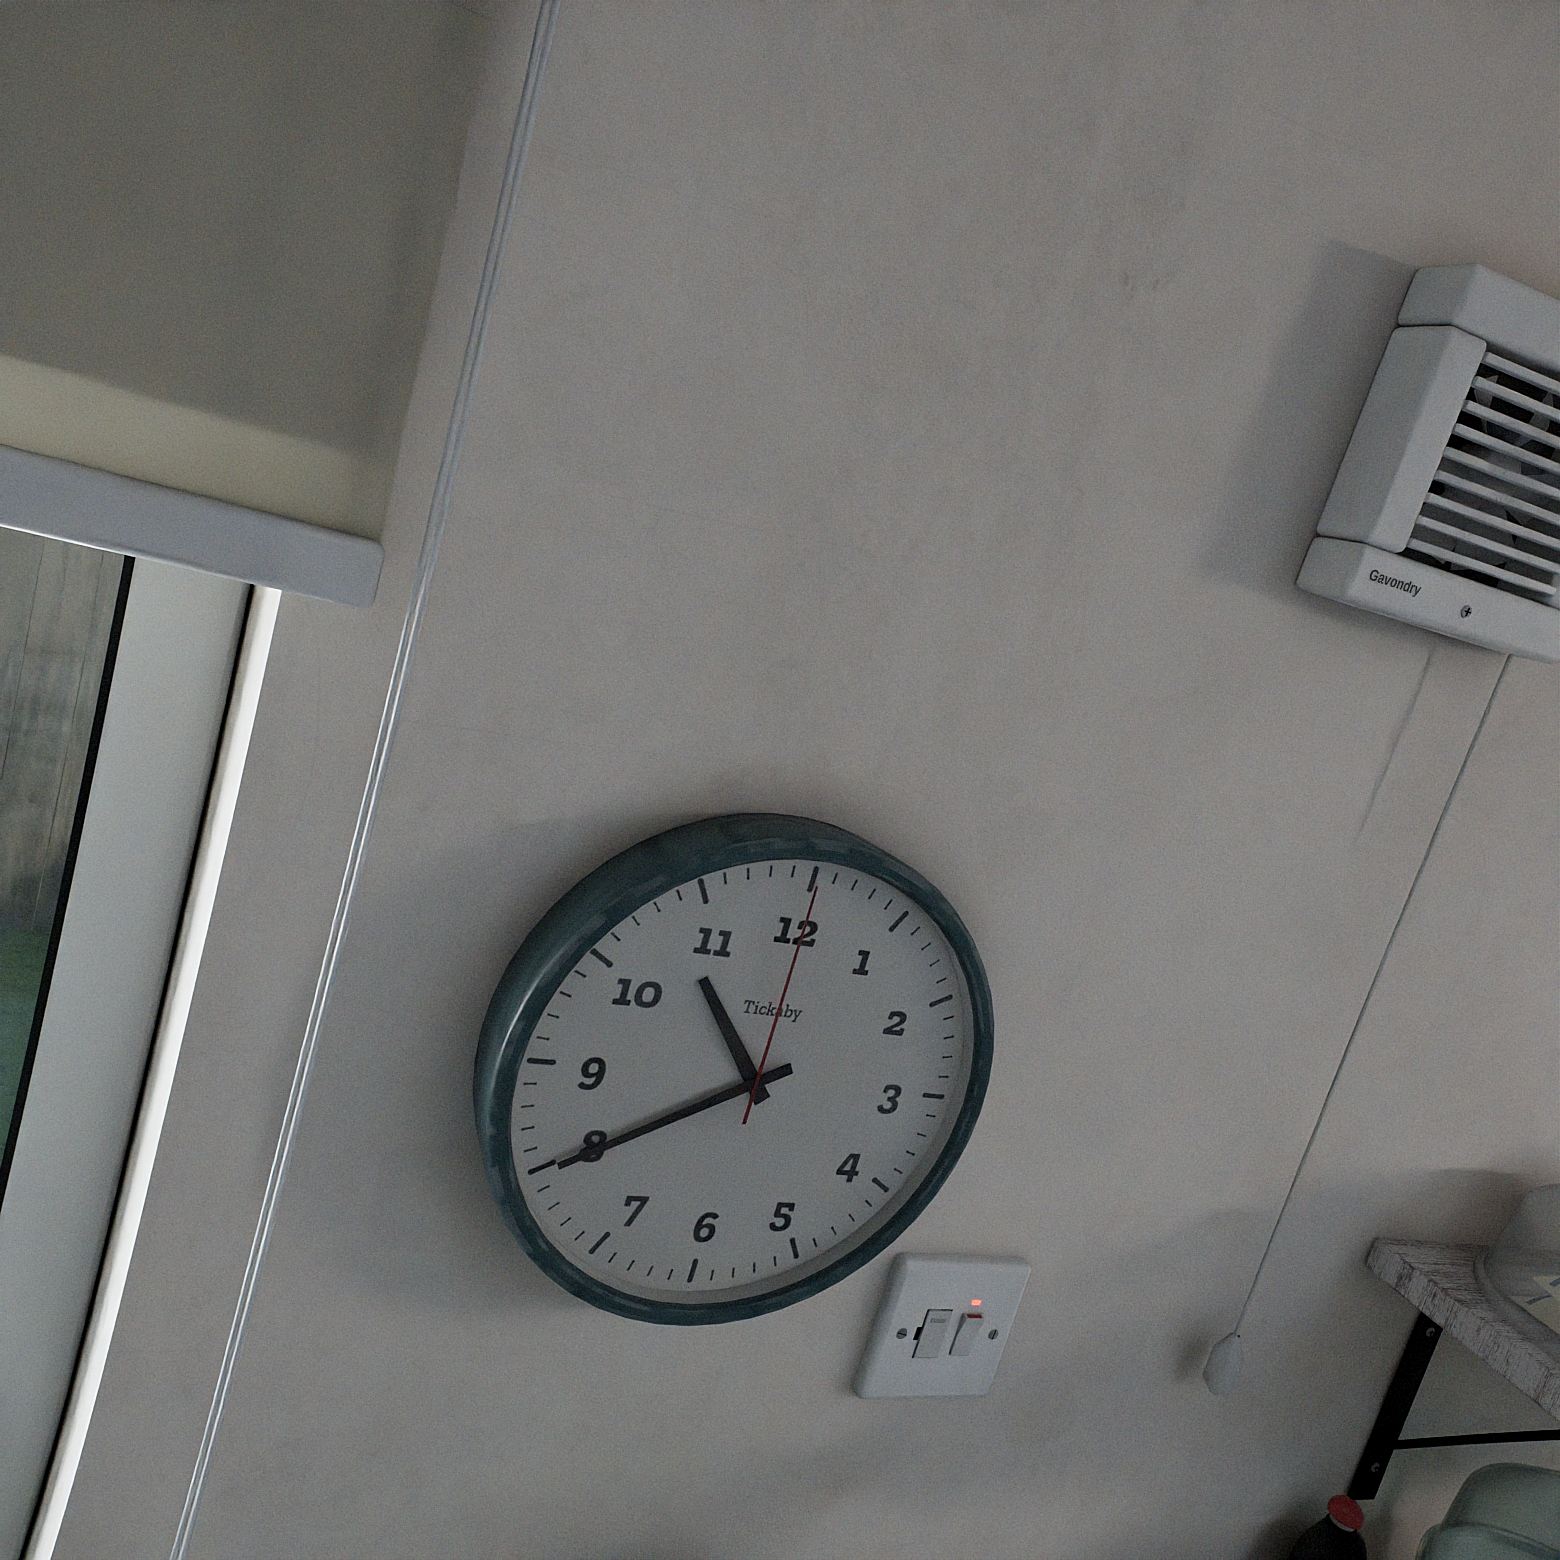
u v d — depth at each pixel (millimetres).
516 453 530
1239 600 684
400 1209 611
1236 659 695
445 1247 625
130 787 666
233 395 471
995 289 585
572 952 558
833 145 541
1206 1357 850
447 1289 632
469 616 542
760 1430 731
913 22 539
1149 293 613
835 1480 762
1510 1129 893
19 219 436
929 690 633
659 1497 718
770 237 543
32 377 449
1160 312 618
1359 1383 914
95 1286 770
